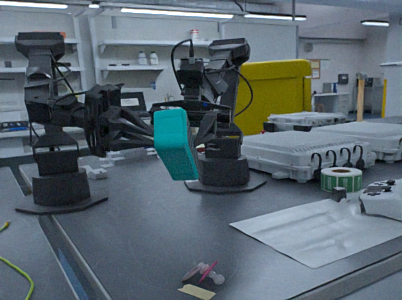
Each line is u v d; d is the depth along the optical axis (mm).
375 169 1076
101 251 614
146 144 619
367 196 713
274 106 2557
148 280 515
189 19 4018
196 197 885
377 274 539
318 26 7513
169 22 3915
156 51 3853
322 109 9461
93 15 3360
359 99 1882
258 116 2587
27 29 3230
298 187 930
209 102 691
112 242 648
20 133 2658
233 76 1025
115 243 643
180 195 907
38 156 855
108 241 653
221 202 839
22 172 1277
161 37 3852
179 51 3982
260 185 949
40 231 714
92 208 838
